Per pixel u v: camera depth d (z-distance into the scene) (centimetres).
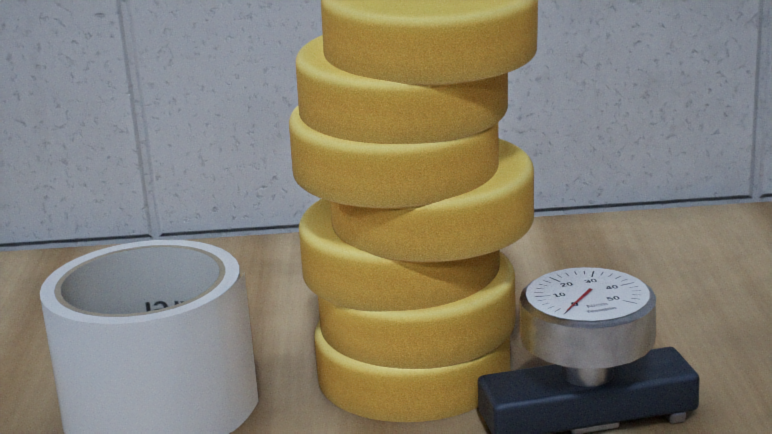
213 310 61.1
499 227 60.9
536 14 59.6
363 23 57.0
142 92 84.9
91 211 87.9
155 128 85.8
